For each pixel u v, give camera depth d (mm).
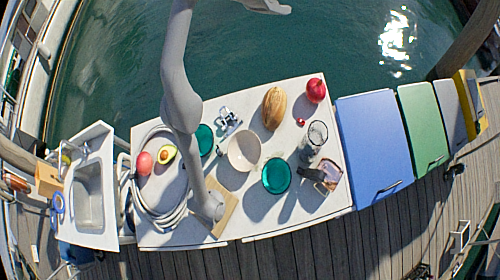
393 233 1367
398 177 834
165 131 844
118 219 822
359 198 835
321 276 1362
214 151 808
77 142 747
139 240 741
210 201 616
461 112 861
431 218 1329
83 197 812
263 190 761
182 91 321
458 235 1060
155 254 1476
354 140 895
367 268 1330
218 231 725
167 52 283
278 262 1418
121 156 1133
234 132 819
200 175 508
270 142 800
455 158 1413
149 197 783
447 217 1287
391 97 929
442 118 882
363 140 892
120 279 1415
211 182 768
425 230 1315
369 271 1321
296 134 799
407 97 922
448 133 845
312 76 850
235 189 769
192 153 441
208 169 793
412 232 1337
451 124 854
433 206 1352
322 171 630
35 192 965
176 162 809
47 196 585
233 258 1447
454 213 1274
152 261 1461
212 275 1422
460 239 1008
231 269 1427
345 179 745
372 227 1406
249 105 840
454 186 1345
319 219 728
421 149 849
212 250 1469
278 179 763
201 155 766
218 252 1463
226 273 1421
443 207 1325
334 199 733
